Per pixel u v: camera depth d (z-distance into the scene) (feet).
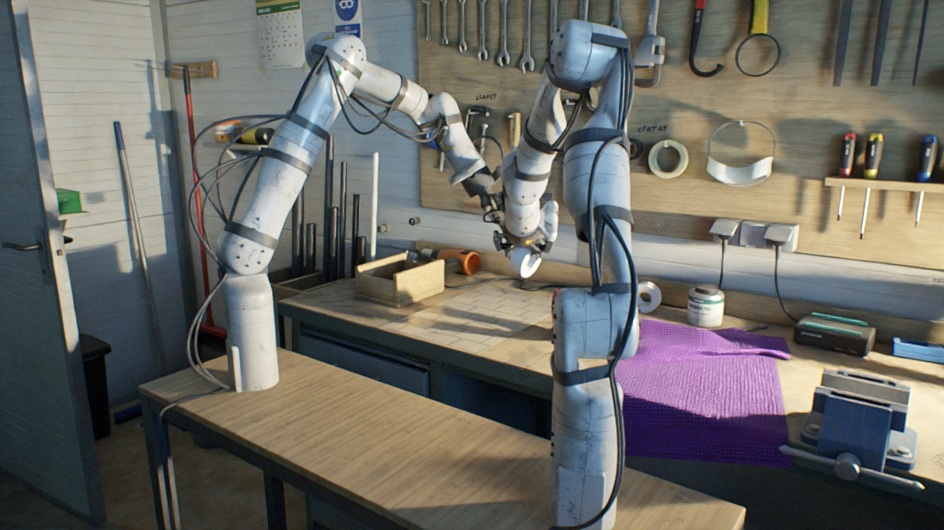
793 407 4.134
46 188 6.649
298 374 4.522
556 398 2.790
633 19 5.868
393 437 3.676
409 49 7.521
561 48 3.120
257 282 4.262
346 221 8.715
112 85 9.853
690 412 4.059
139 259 10.563
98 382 9.365
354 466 3.388
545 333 5.450
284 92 8.938
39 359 7.439
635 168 6.131
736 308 5.821
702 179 5.787
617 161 2.884
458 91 7.146
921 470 3.432
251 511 7.884
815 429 3.708
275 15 8.734
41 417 7.723
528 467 3.373
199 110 10.192
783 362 4.836
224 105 9.790
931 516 5.311
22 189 6.833
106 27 9.671
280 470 3.522
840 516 5.728
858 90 4.969
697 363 4.798
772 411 4.061
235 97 9.595
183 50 10.129
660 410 4.151
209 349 11.420
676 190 5.943
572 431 2.746
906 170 4.890
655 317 5.837
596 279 2.638
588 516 2.811
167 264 10.966
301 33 8.509
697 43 5.538
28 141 6.569
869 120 4.966
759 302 5.694
